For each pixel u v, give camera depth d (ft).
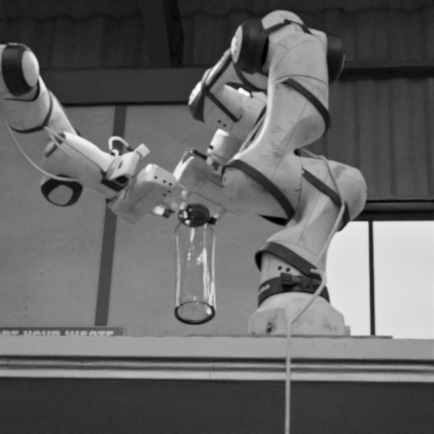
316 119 6.568
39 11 26.897
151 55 24.316
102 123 13.224
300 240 6.215
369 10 26.288
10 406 6.451
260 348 5.560
